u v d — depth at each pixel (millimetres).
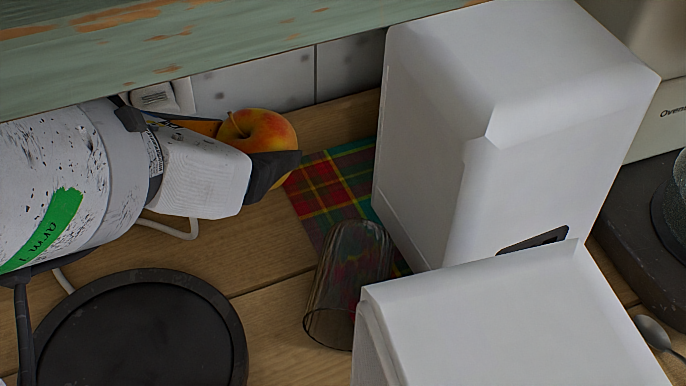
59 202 277
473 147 477
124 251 677
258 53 179
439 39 517
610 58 508
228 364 587
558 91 485
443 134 506
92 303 621
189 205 373
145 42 163
